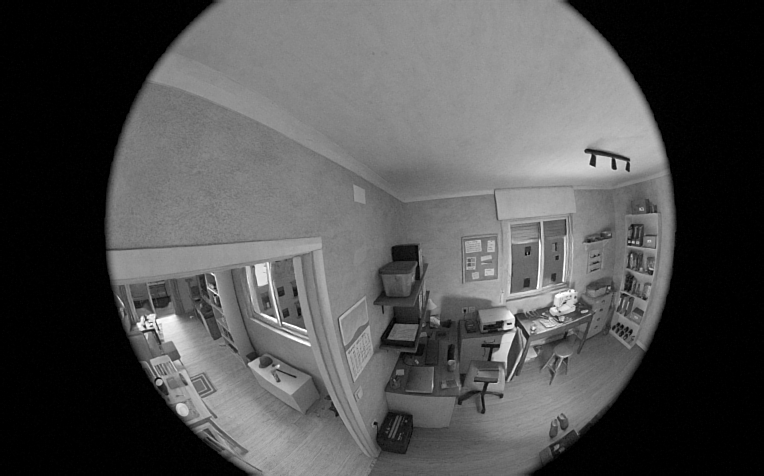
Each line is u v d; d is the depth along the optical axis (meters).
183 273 0.172
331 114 0.500
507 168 1.152
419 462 0.467
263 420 0.700
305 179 0.601
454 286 2.150
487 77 0.328
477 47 0.229
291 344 1.512
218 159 0.267
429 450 0.612
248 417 0.625
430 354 1.472
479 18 0.139
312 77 0.316
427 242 2.258
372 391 0.862
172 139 0.125
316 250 0.621
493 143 0.759
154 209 0.109
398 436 0.681
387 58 0.293
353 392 0.665
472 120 0.572
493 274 1.987
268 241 0.416
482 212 2.051
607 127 0.267
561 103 0.318
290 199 0.526
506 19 0.114
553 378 0.867
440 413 0.905
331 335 0.616
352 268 0.894
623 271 0.842
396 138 0.729
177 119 0.119
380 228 1.369
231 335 1.688
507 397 1.031
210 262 0.241
